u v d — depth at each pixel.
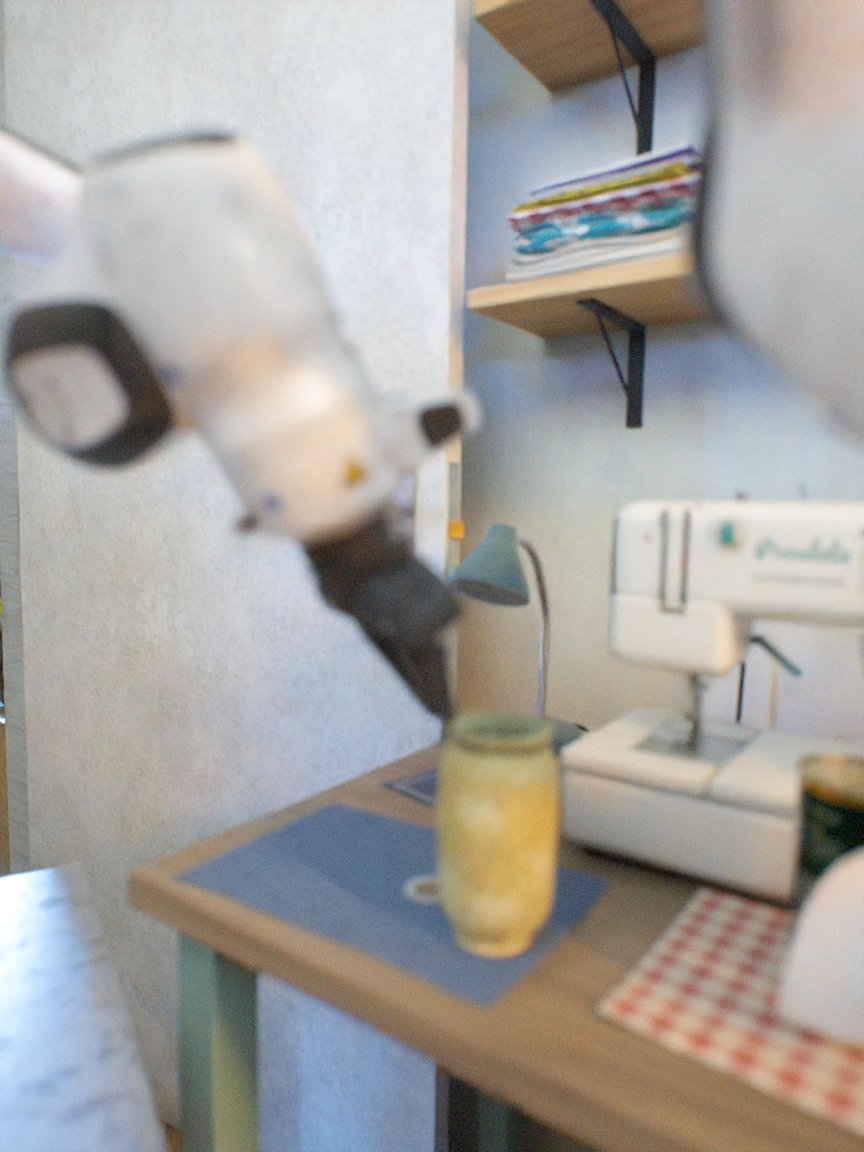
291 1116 1.124
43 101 1.273
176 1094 1.262
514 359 1.059
